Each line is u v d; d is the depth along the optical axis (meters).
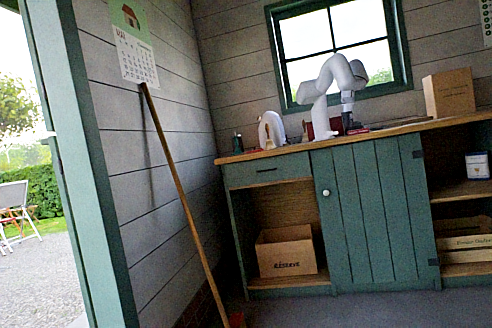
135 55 1.265
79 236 0.935
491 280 1.422
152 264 1.140
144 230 1.123
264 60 2.034
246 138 2.115
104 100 1.021
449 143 1.827
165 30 1.617
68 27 0.903
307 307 1.519
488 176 1.586
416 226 1.426
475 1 1.738
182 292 1.328
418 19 1.810
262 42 2.026
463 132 1.804
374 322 1.312
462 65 1.784
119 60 1.144
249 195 2.107
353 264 1.509
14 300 2.339
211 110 2.152
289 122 2.039
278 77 2.013
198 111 1.914
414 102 1.860
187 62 1.863
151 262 1.135
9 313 2.111
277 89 2.034
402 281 1.512
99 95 1.000
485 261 1.482
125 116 1.125
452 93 1.579
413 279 1.452
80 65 0.926
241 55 2.066
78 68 0.916
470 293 1.393
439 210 1.876
